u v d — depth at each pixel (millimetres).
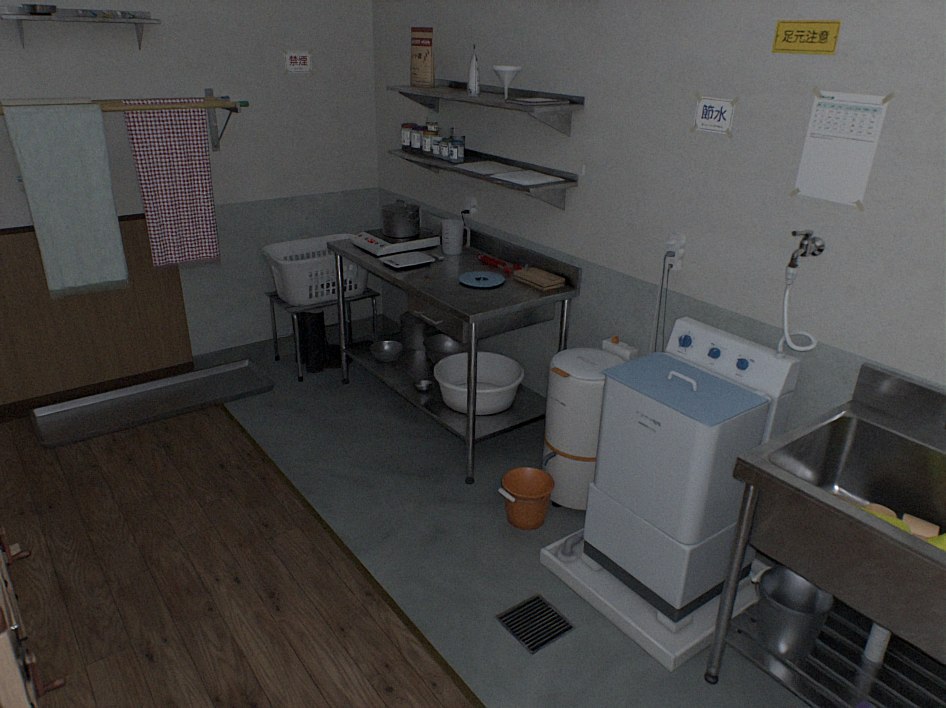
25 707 1517
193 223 3508
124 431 3494
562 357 2852
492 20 3173
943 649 1630
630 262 2848
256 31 3619
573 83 2874
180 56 3458
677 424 2152
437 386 3515
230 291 4006
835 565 1797
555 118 2876
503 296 2995
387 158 4162
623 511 2436
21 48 3093
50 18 2986
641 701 2156
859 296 2155
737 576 2047
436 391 3466
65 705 2106
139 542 2758
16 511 2917
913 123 1936
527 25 3007
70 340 3607
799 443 2021
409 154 3517
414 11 3622
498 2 3116
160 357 3903
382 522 2897
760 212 2349
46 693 2142
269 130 3826
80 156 3021
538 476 2951
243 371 4109
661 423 2203
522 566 2679
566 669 2256
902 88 1938
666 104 2545
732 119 2352
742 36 2263
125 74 3350
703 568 2339
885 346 2128
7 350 3459
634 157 2713
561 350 3212
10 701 1493
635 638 2352
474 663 2268
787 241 2298
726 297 2528
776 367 2239
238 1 3524
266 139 3833
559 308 3253
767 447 1948
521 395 3448
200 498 3018
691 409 2137
